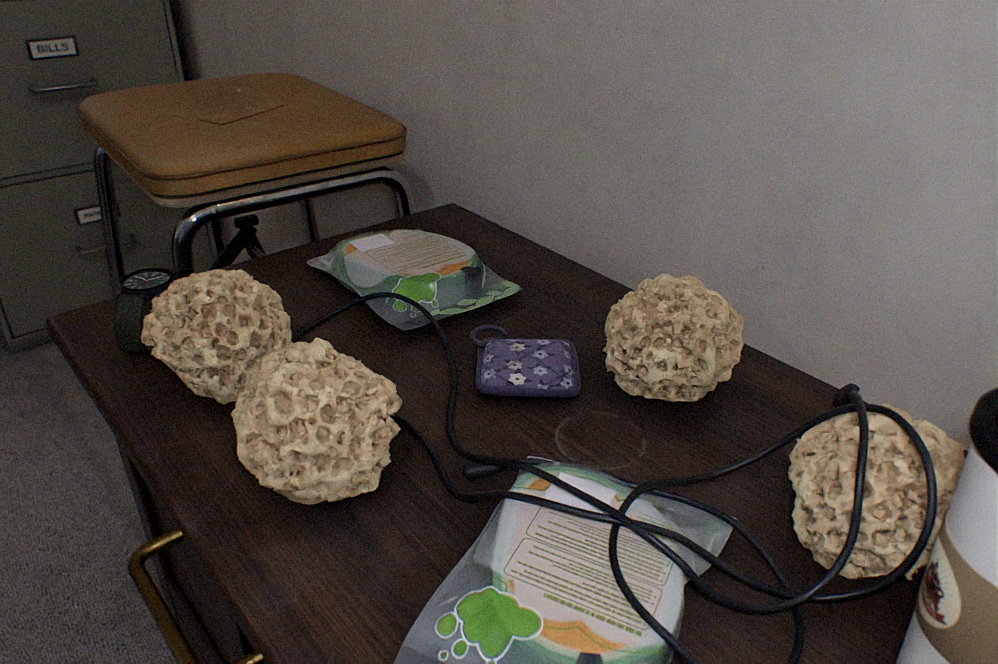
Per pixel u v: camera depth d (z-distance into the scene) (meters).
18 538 1.165
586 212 0.867
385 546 0.439
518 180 0.940
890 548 0.389
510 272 0.750
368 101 1.149
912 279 0.607
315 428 0.426
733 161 0.698
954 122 0.547
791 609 0.408
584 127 0.826
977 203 0.553
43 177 1.510
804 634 0.391
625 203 0.816
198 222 0.791
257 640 0.387
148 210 1.669
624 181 0.807
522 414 0.551
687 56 0.699
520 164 0.927
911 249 0.600
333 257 0.712
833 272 0.657
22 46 1.396
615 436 0.532
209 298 0.520
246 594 0.408
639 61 0.742
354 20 1.106
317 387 0.451
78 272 1.625
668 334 0.540
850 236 0.635
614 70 0.769
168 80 1.586
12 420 1.413
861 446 0.394
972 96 0.533
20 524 1.190
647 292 0.549
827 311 0.674
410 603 0.405
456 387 0.572
